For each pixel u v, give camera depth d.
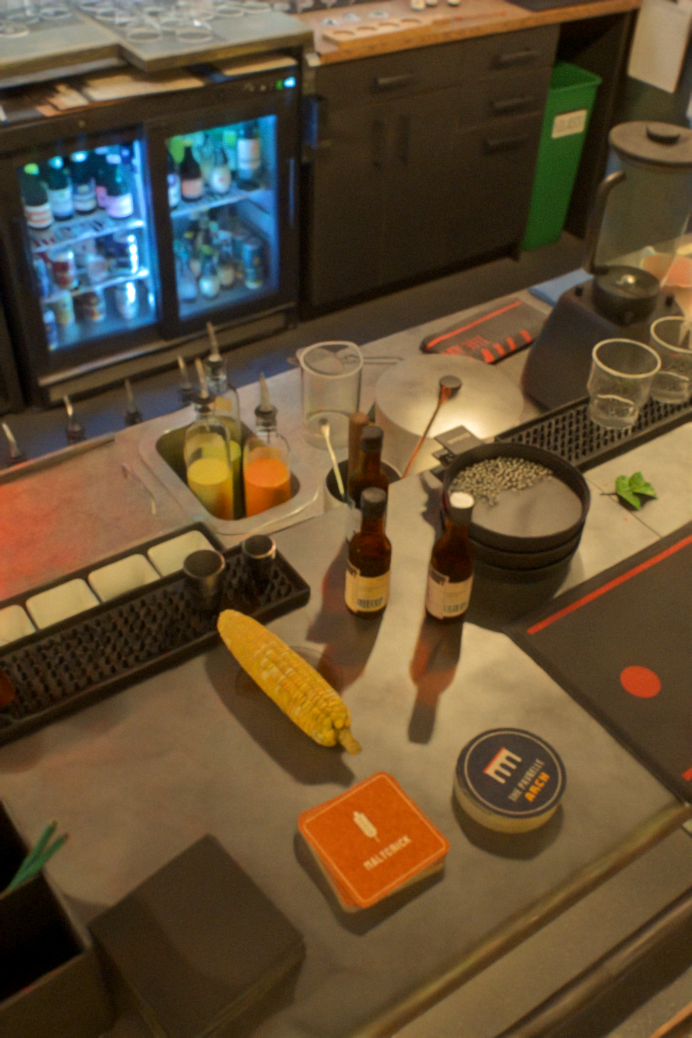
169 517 1.399
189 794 0.872
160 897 0.773
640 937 1.627
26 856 0.740
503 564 1.054
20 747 0.901
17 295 2.671
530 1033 1.509
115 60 2.559
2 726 0.912
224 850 0.805
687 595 1.065
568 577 1.085
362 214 3.185
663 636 1.022
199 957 0.739
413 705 0.952
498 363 1.727
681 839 2.020
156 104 2.578
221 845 0.808
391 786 0.869
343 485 1.342
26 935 0.711
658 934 1.632
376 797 0.861
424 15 3.023
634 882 1.947
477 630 1.024
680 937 1.866
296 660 0.931
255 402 1.619
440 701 0.957
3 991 0.735
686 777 0.897
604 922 1.885
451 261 3.547
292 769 0.895
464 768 0.876
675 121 3.428
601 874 0.839
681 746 0.922
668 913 1.659
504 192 3.496
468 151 3.286
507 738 0.901
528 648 1.003
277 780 0.886
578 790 0.889
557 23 3.178
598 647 1.007
